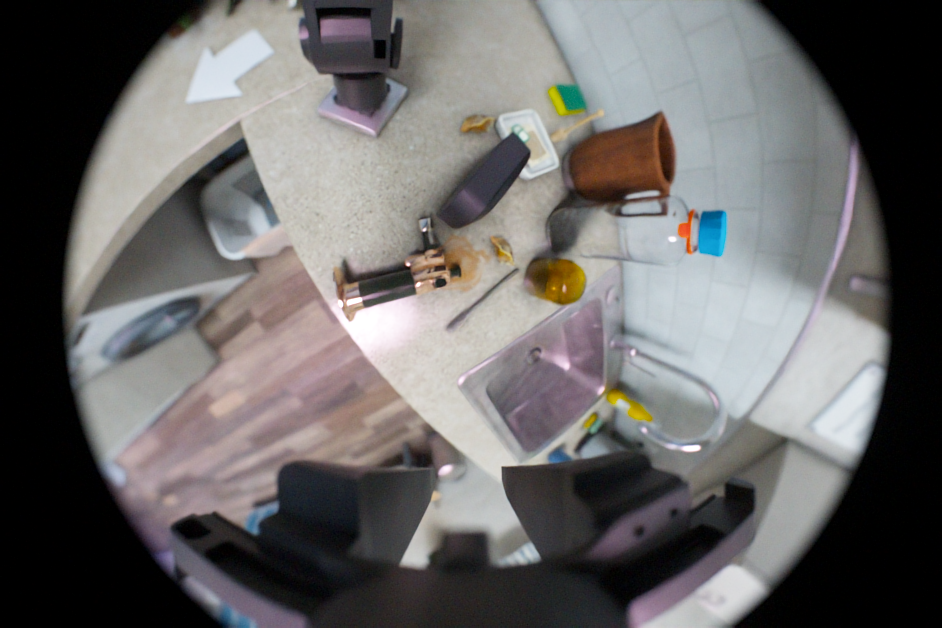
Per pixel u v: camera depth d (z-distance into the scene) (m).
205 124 0.081
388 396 1.237
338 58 0.072
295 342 0.906
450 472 1.172
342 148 0.177
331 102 0.142
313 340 0.953
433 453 1.318
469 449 0.400
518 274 0.327
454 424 0.358
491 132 0.244
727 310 0.244
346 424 1.149
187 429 0.559
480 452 0.420
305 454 1.048
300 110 0.137
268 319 0.810
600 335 0.514
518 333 0.360
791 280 0.120
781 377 0.153
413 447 1.443
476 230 0.278
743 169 0.133
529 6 0.175
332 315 0.975
